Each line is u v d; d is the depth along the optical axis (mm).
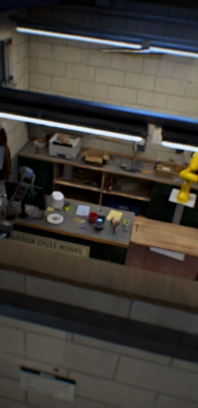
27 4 2254
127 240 3958
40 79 5357
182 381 1585
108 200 5823
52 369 1752
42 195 3992
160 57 4844
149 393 1690
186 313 1349
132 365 1598
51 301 1462
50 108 1746
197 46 3758
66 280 1368
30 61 5241
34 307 1428
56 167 5627
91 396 1812
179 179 5317
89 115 1720
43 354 1697
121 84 5147
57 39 4995
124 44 3873
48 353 1684
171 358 1518
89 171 6027
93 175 5983
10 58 4671
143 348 1389
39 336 1626
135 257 5092
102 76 5142
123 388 1712
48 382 1816
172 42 3787
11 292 1480
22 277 1434
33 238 4193
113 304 1405
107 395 1776
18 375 1848
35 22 3965
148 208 5544
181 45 3779
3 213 3450
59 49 5063
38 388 1869
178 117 1679
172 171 5512
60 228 4016
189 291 1372
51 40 5019
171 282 1402
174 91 5045
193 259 5184
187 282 1411
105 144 5710
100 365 1649
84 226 4091
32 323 1582
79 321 1394
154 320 1407
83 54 5031
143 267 4937
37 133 5857
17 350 1723
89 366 1672
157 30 4674
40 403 1959
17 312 1432
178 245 3976
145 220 4313
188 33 4617
